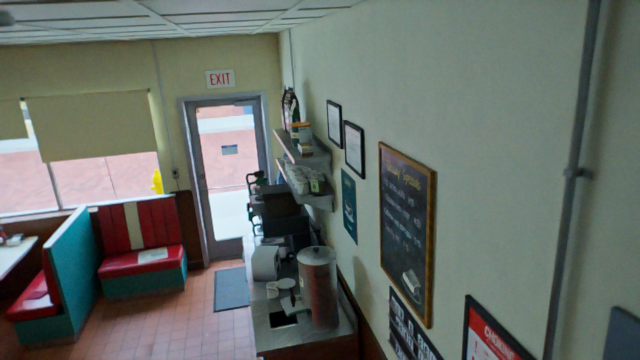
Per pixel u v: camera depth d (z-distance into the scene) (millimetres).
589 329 821
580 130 759
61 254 3962
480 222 1151
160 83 4591
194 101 4940
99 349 3983
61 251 3970
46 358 3907
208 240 5482
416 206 1528
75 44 4326
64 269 3985
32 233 4774
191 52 4593
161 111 4701
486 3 1008
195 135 5056
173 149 4850
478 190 1141
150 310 4543
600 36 718
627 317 720
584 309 827
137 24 2332
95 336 4173
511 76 952
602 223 761
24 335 3938
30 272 4896
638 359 709
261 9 1896
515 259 1021
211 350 3876
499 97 1003
